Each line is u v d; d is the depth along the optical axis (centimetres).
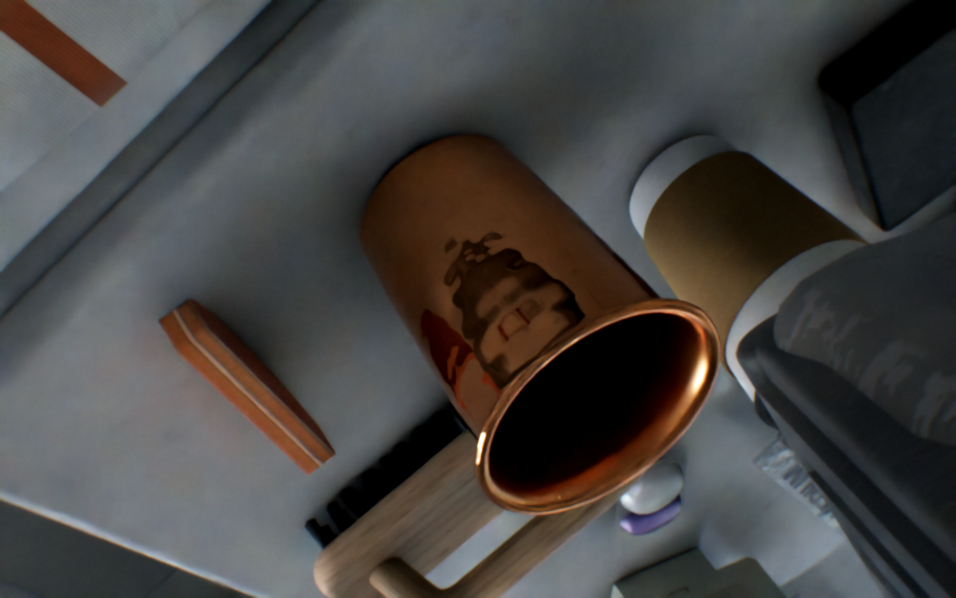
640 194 61.0
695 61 59.1
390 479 64.3
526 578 75.8
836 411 6.2
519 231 51.8
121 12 45.9
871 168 64.9
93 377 54.7
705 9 57.7
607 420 55.0
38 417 54.6
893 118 63.6
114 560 222.5
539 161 58.5
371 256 55.5
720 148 60.6
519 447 54.2
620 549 78.2
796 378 6.8
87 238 53.0
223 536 63.2
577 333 48.0
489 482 50.6
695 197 58.9
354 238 56.5
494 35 53.7
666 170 60.3
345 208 55.4
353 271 57.5
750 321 55.9
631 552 78.9
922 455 5.4
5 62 45.1
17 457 55.3
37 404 54.2
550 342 48.8
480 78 54.6
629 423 54.6
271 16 52.5
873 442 5.7
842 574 91.4
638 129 60.0
